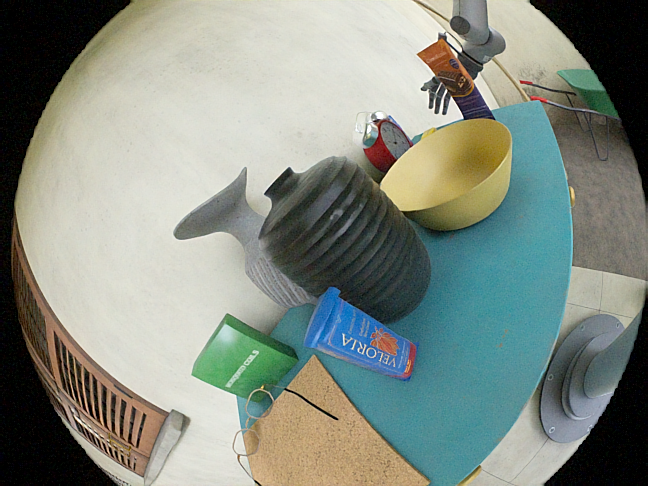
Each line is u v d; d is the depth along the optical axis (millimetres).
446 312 161
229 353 229
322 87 409
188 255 334
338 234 121
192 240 335
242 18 258
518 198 153
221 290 369
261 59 328
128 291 271
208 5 173
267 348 248
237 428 392
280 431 181
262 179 383
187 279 336
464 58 203
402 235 145
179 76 249
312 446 141
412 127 549
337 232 121
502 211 166
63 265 153
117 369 234
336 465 109
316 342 99
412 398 128
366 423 132
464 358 120
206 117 309
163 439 219
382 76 483
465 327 137
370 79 466
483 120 172
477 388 94
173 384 316
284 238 122
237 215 244
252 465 149
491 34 100
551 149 121
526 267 116
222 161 343
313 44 374
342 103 438
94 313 214
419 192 293
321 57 392
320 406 180
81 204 183
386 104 498
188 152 307
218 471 346
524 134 173
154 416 273
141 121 235
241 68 314
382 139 340
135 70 168
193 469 293
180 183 310
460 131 223
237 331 229
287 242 122
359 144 354
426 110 579
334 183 118
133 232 272
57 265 135
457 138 235
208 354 217
